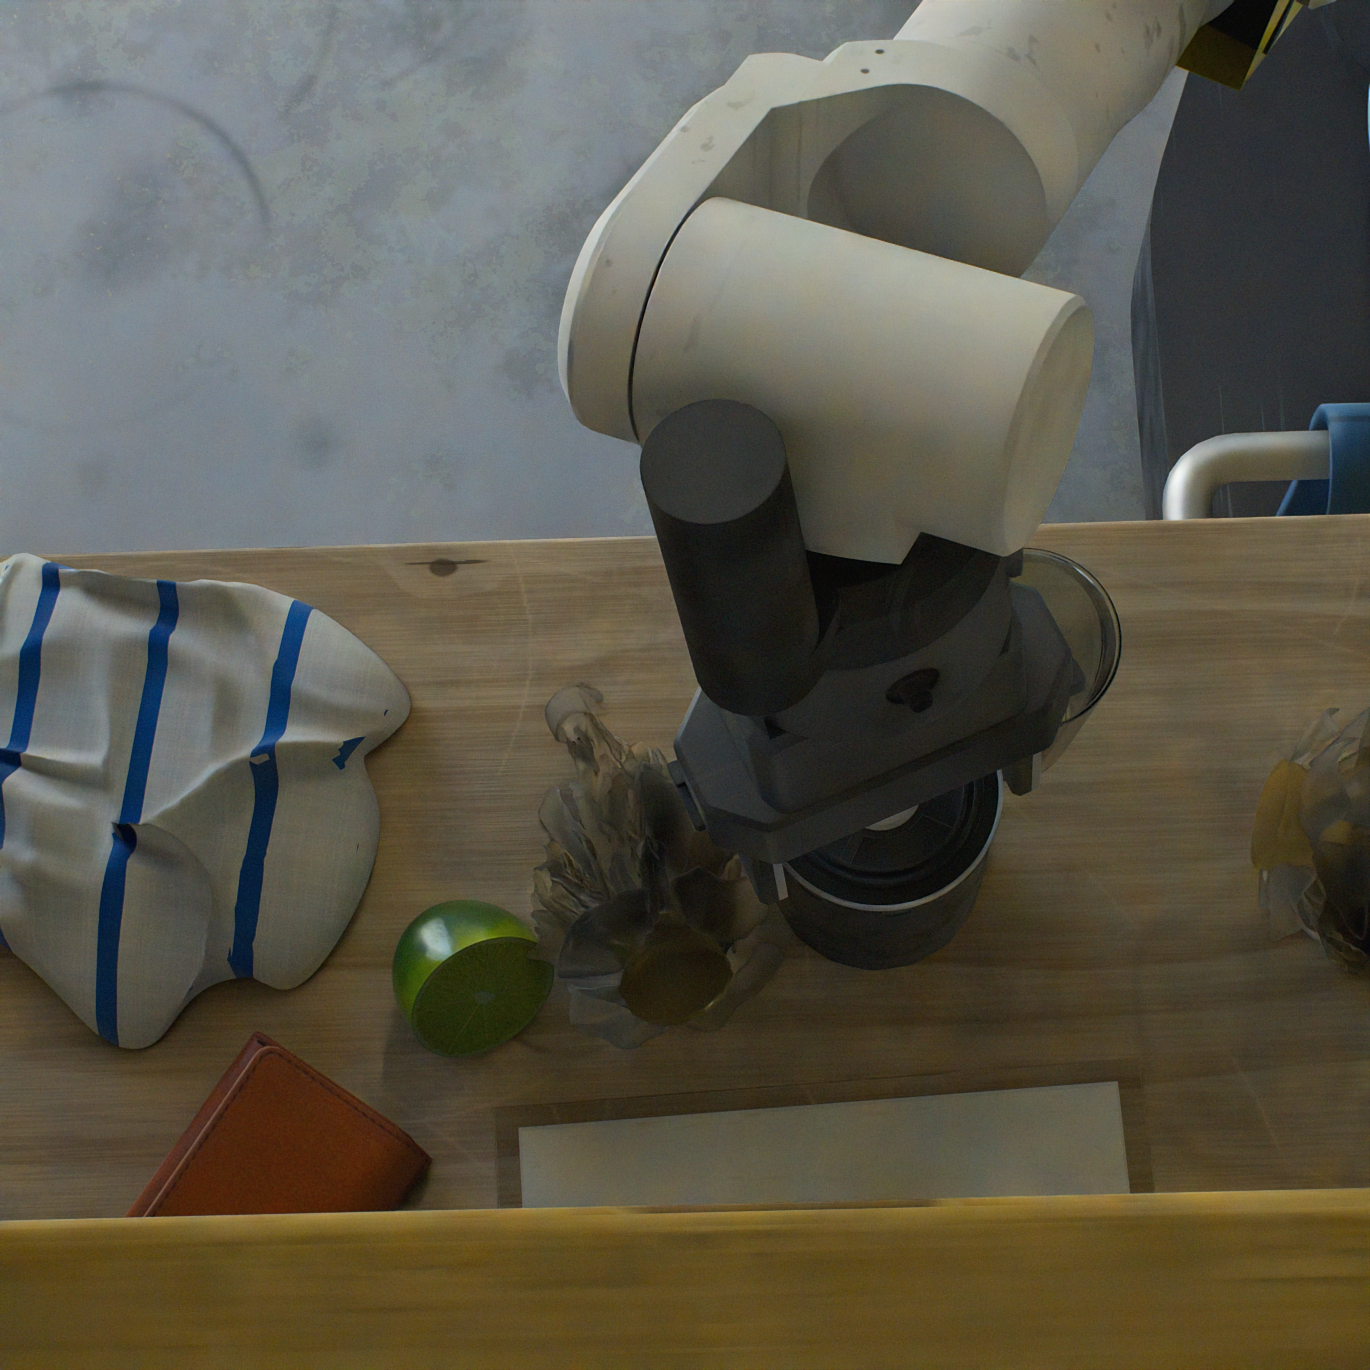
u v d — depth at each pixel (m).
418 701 1.107
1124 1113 1.053
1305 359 1.886
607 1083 1.066
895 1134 1.052
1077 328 0.724
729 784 0.893
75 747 1.075
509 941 1.033
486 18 2.163
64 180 2.141
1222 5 0.886
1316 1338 0.254
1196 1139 1.053
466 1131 1.063
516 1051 1.070
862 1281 0.256
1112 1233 0.257
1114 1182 1.045
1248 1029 1.063
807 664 0.764
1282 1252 0.256
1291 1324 0.254
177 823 1.056
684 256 0.728
